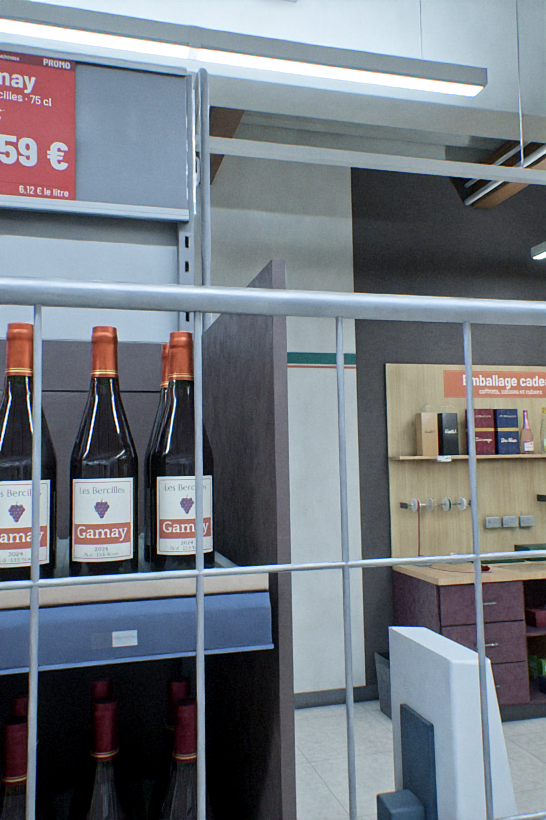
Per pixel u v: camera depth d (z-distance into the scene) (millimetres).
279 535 804
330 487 4751
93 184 1335
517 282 5271
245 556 955
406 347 4986
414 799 882
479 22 3083
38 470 359
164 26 2292
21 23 2181
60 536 1315
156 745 1330
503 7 3122
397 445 4883
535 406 5199
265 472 853
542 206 5384
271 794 821
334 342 4847
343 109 3031
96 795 800
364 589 4752
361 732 4161
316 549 4689
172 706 888
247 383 947
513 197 5322
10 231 1341
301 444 4722
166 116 1384
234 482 1026
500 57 3097
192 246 1397
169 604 736
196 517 379
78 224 1376
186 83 1422
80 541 785
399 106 3017
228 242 4706
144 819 1151
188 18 2734
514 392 5162
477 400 5077
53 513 794
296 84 2832
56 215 1366
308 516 4693
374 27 2946
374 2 2955
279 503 807
